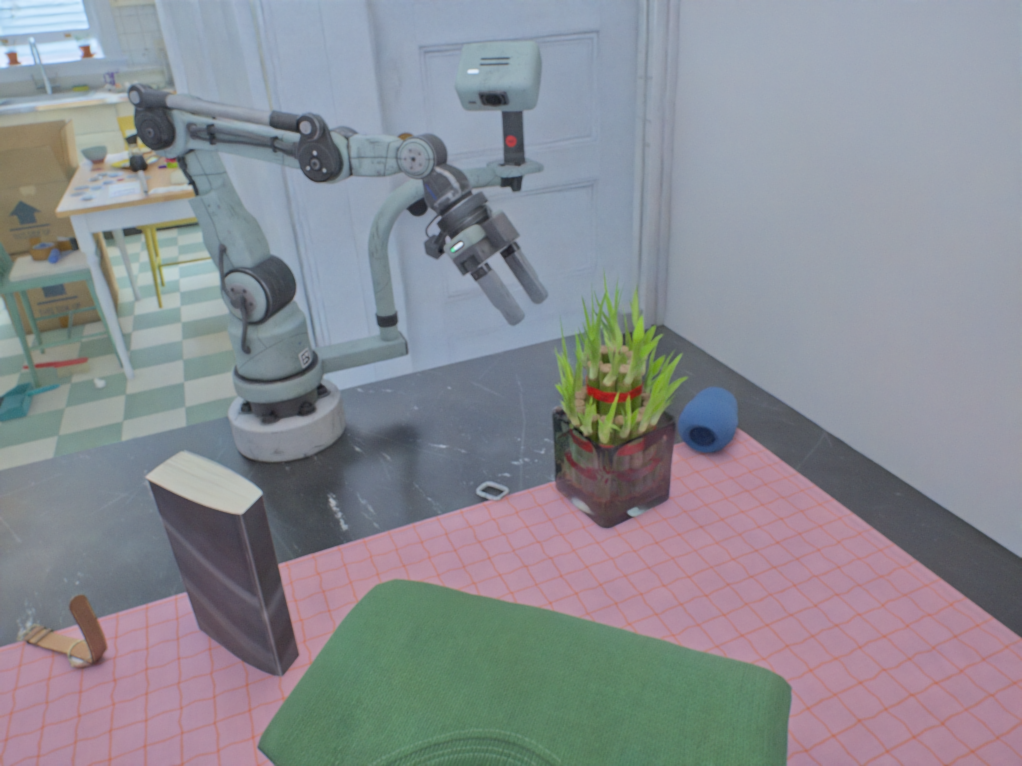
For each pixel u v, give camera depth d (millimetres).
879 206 770
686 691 474
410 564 748
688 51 998
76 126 4575
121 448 970
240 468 915
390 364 1929
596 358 721
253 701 612
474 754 441
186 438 984
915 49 690
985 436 716
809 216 864
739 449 893
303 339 907
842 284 842
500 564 741
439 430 968
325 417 930
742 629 651
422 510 824
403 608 551
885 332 800
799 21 810
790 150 868
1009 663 603
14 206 3370
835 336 870
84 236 2825
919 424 786
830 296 863
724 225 1013
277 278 868
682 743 441
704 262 1075
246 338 870
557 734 452
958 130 669
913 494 802
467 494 845
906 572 700
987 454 718
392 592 571
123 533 815
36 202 3395
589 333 720
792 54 830
